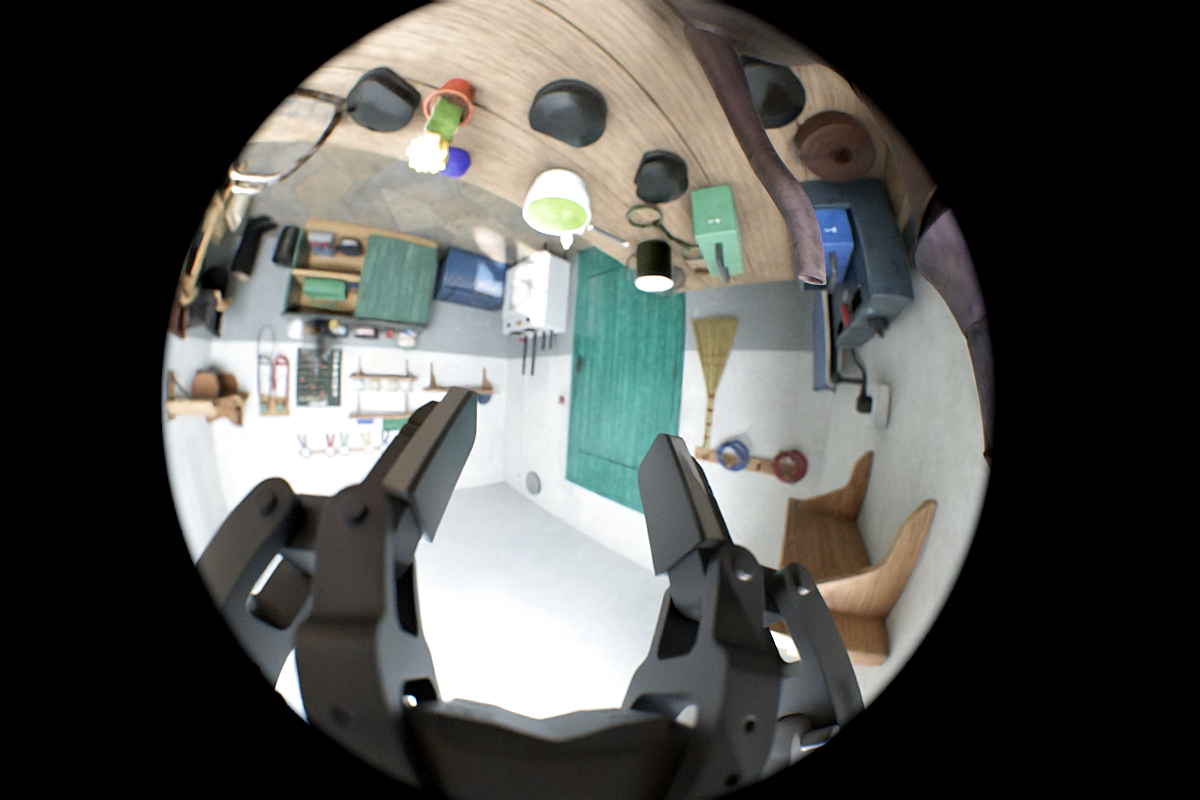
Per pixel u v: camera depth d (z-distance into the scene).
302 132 0.104
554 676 0.772
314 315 1.230
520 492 2.764
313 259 1.380
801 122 0.128
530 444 2.615
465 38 0.083
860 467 0.357
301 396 1.483
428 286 1.833
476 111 0.187
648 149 0.251
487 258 2.212
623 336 1.770
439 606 1.069
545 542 1.866
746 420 1.192
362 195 1.060
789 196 0.057
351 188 0.960
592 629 1.064
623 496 1.763
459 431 0.061
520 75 0.144
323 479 1.646
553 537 1.946
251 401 1.134
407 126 0.183
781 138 0.166
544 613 1.158
